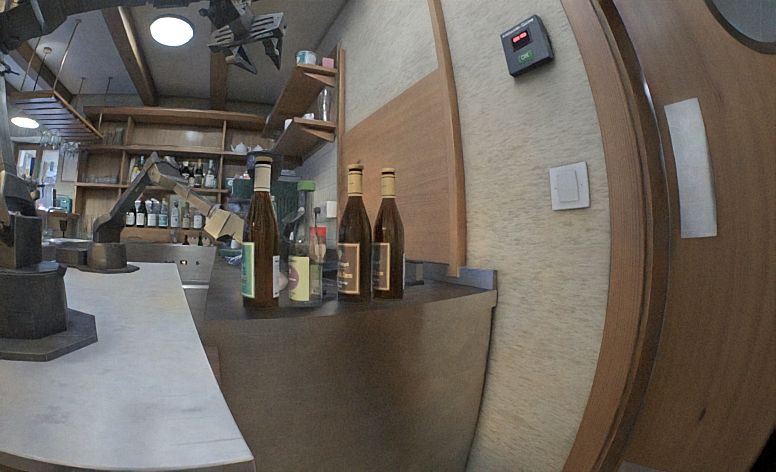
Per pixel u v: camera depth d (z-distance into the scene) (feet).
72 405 0.419
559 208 1.619
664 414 0.885
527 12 1.752
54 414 0.354
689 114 1.063
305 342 1.540
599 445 0.924
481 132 2.332
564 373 1.401
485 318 2.040
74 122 5.596
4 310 0.541
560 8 1.469
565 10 1.396
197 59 7.270
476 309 1.966
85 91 7.886
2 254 0.601
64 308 0.795
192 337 1.077
